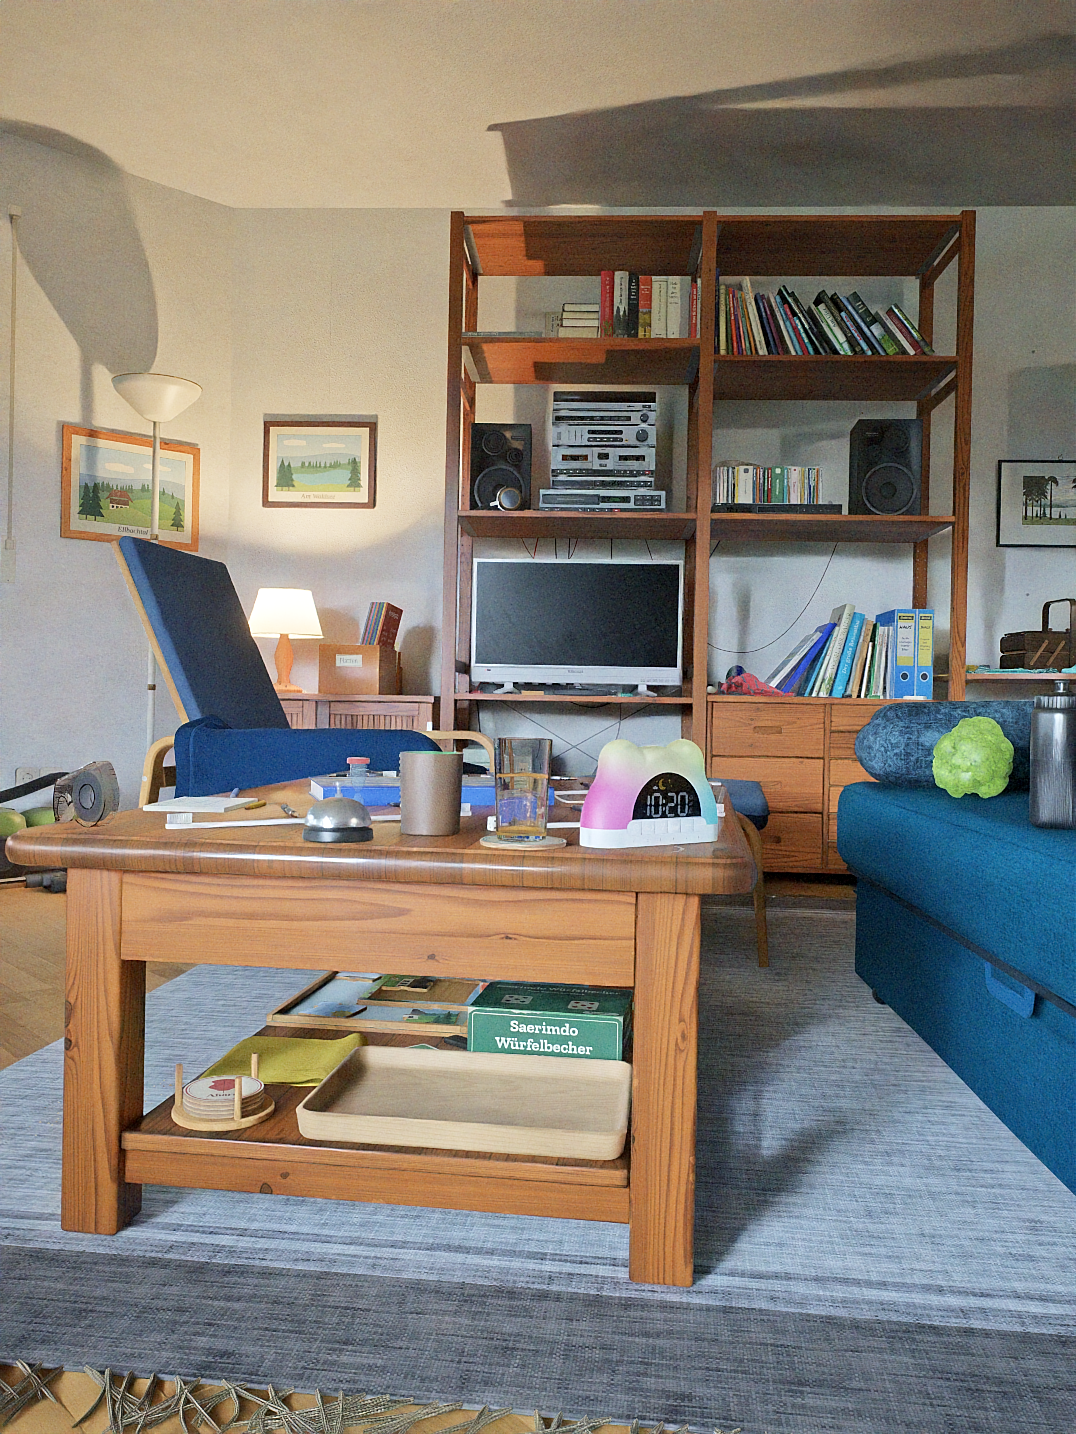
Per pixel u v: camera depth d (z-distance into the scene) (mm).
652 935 1173
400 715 3943
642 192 4332
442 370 4504
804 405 4431
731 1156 1520
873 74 3498
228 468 4548
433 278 4504
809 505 3898
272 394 4540
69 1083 1262
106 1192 1257
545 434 4484
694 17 3228
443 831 1258
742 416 4444
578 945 1185
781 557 4438
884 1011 2273
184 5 3221
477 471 4099
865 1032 2121
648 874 1119
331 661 3953
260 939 1232
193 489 4432
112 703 4255
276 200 4467
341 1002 1793
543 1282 1178
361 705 3947
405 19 3266
